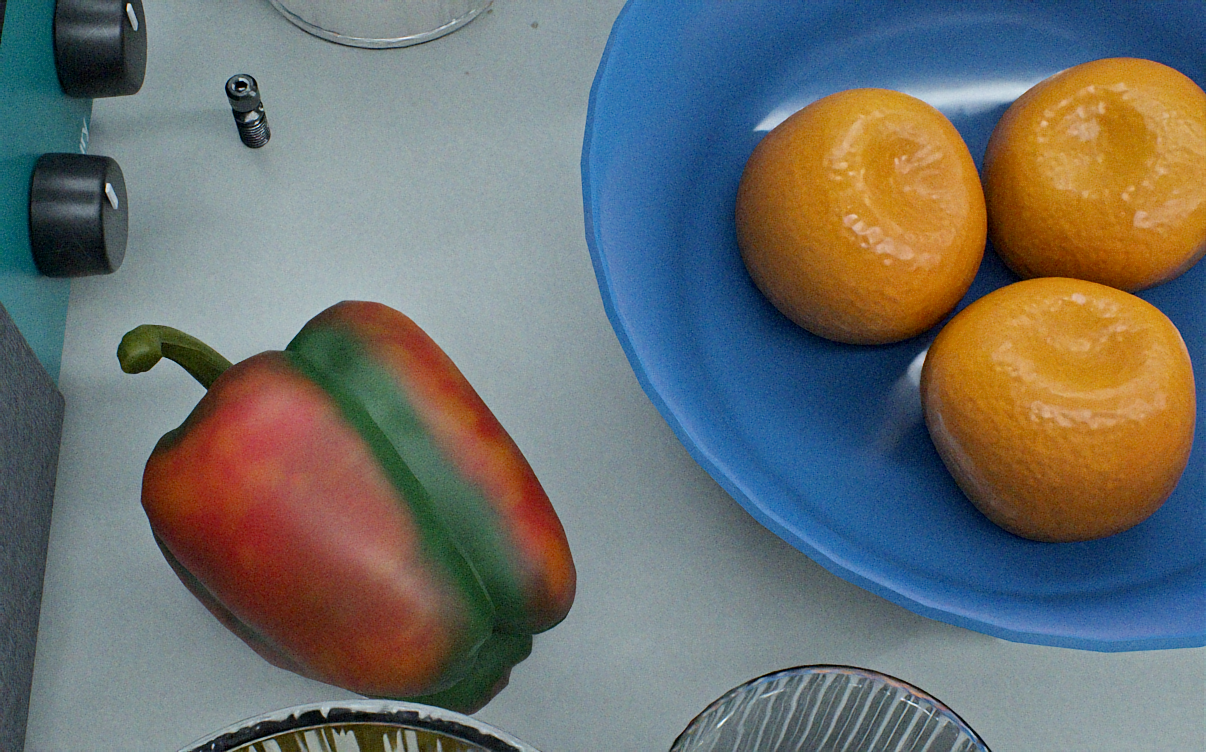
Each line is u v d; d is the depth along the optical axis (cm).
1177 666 42.3
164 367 44.6
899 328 41.3
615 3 49.5
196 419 36.7
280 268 45.8
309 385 36.9
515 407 44.5
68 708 41.1
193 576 38.9
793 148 41.5
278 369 36.9
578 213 46.8
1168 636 34.7
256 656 41.7
